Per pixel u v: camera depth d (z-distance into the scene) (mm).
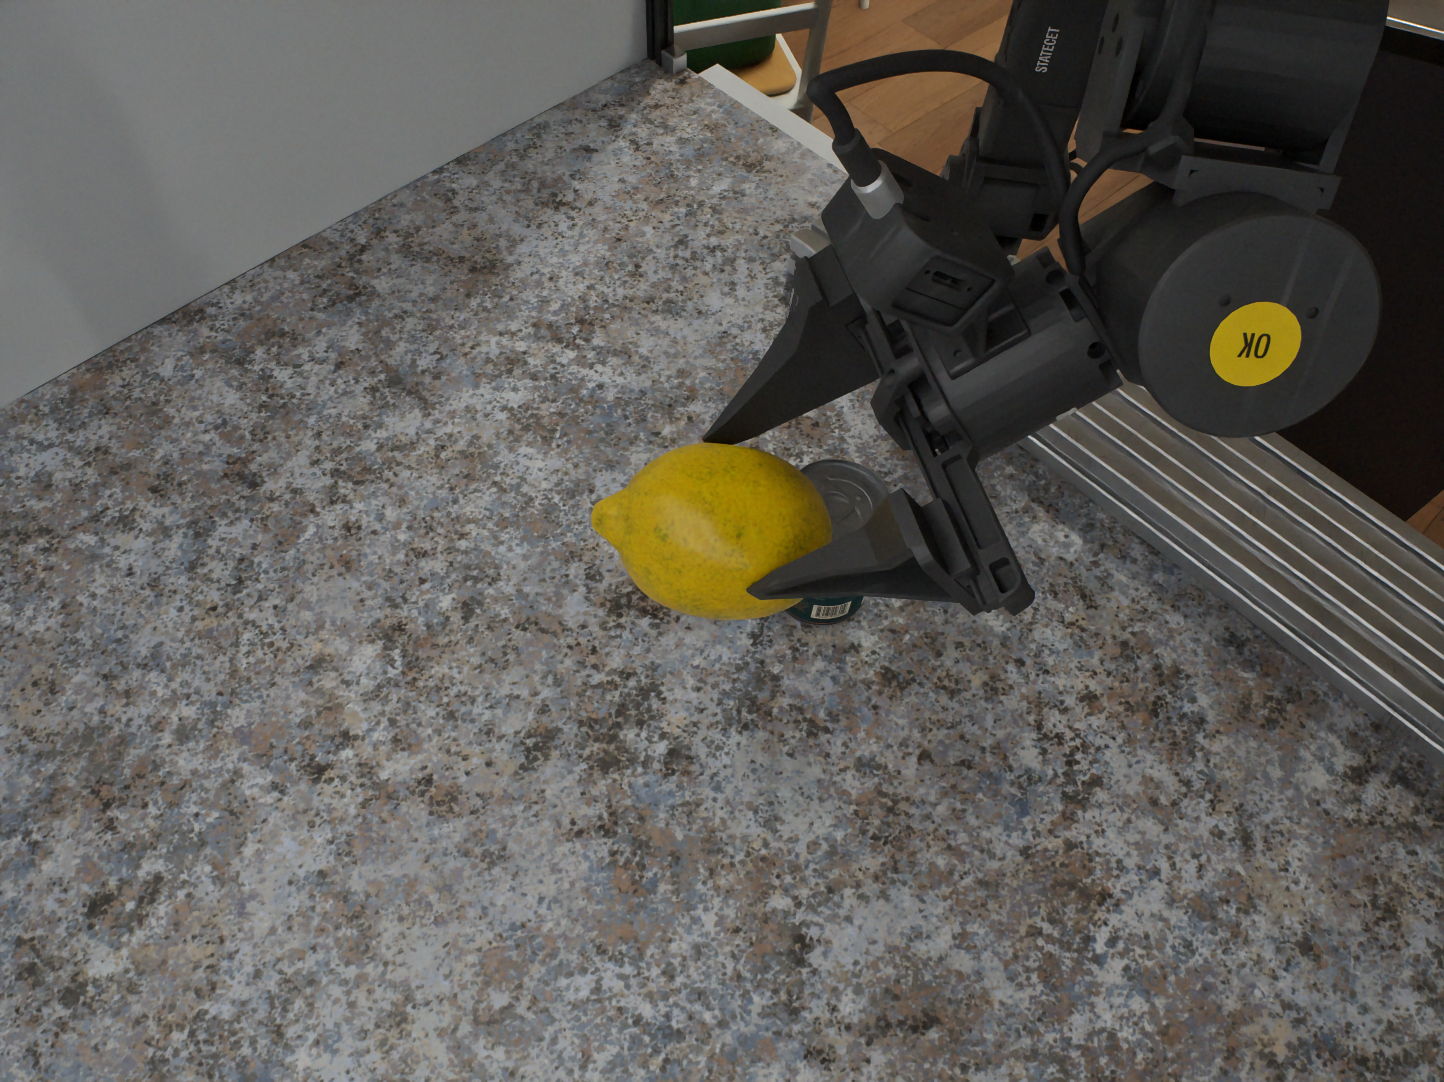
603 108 916
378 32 740
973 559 325
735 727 607
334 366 748
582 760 594
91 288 710
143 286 739
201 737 595
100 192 669
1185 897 559
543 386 742
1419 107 1149
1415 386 1467
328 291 788
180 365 745
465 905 549
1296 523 652
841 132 248
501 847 566
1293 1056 517
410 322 772
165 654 622
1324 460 1655
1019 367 324
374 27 735
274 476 694
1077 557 676
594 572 661
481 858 562
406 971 530
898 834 575
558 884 556
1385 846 576
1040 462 717
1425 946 547
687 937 543
